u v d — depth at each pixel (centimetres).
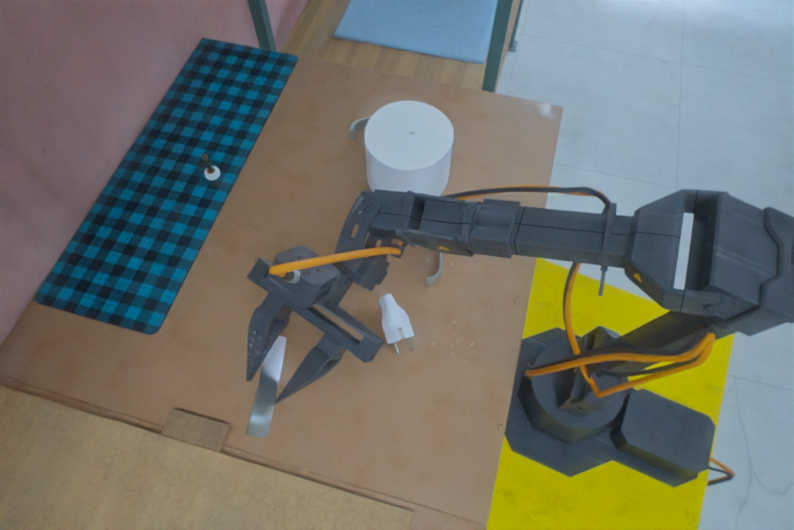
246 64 103.2
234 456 69.7
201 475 67.2
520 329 77.5
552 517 73.4
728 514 133.9
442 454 69.5
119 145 91.8
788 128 192.6
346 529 64.2
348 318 54.9
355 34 140.5
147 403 73.0
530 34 217.1
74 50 77.7
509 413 79.2
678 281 164.5
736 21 219.7
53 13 72.8
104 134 87.7
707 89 202.0
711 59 209.5
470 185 89.5
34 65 71.9
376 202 53.8
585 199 179.0
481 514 66.1
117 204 88.2
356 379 74.3
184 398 73.3
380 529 64.1
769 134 191.4
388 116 83.8
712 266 40.3
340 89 100.1
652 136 191.5
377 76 101.5
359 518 64.7
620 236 45.2
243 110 97.6
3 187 71.7
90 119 83.9
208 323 78.4
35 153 75.4
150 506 65.5
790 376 150.2
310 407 72.6
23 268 78.1
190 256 83.5
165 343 77.0
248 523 64.6
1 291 75.3
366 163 86.3
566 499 74.4
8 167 71.7
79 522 64.8
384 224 53.1
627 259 43.6
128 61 89.0
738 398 147.5
